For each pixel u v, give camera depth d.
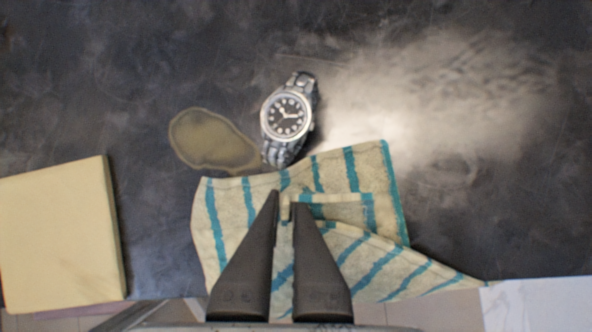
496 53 0.275
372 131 0.293
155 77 0.336
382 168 0.286
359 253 0.239
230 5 0.322
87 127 0.350
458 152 0.279
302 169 0.285
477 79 0.277
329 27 0.303
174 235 0.327
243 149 0.315
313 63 0.305
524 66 0.271
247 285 0.132
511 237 0.270
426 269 0.255
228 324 0.116
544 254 0.265
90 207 0.337
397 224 0.282
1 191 0.358
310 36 0.306
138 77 0.339
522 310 0.993
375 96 0.293
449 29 0.283
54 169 0.346
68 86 0.356
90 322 1.283
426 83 0.285
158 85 0.335
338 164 0.293
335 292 0.131
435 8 0.285
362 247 0.234
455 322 1.032
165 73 0.334
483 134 0.275
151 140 0.335
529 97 0.269
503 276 0.270
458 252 0.277
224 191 0.274
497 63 0.275
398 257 0.245
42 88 0.362
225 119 0.319
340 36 0.300
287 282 0.253
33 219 0.350
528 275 0.267
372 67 0.294
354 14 0.298
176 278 0.326
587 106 0.261
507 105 0.272
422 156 0.284
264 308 0.129
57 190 0.345
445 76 0.282
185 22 0.331
